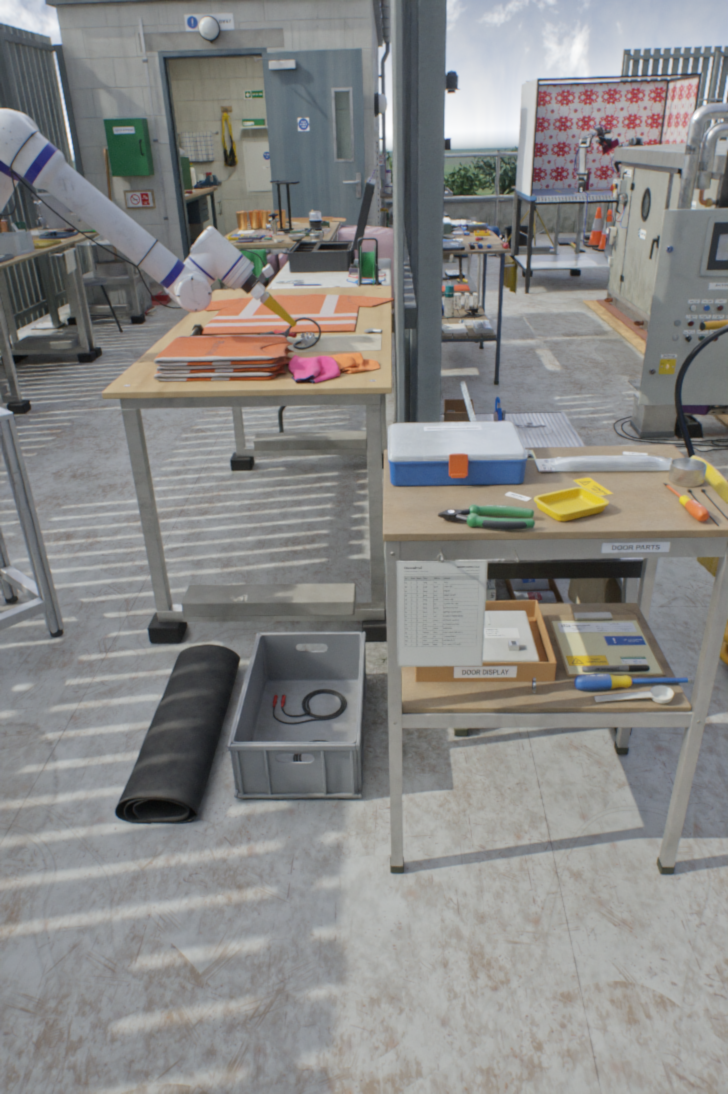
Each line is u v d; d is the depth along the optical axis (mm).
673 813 1578
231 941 1547
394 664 1429
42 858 1739
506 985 1451
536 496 1370
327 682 2251
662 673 1553
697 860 1686
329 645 2199
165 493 3516
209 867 1705
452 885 1647
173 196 7411
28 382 5219
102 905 1628
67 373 5395
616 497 1406
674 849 1623
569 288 7712
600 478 1484
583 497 1395
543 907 1595
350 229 6302
